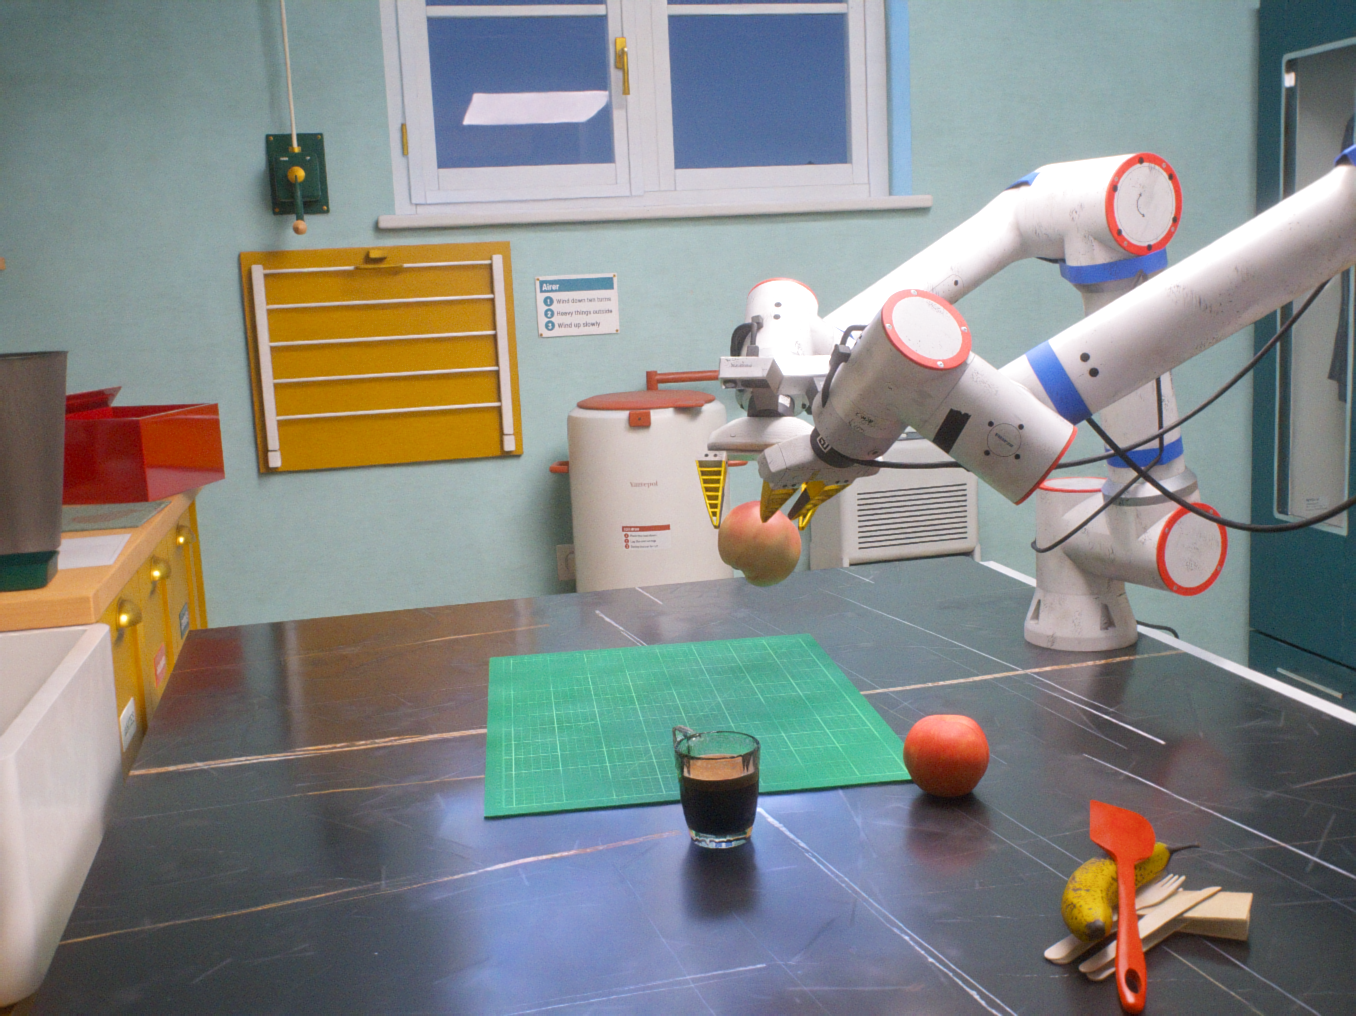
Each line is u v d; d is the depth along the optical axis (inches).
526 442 130.51
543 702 70.08
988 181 136.07
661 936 45.19
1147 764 58.22
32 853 55.65
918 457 124.42
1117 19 136.40
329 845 53.76
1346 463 129.00
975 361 45.87
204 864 52.52
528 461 130.80
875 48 138.13
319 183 120.69
